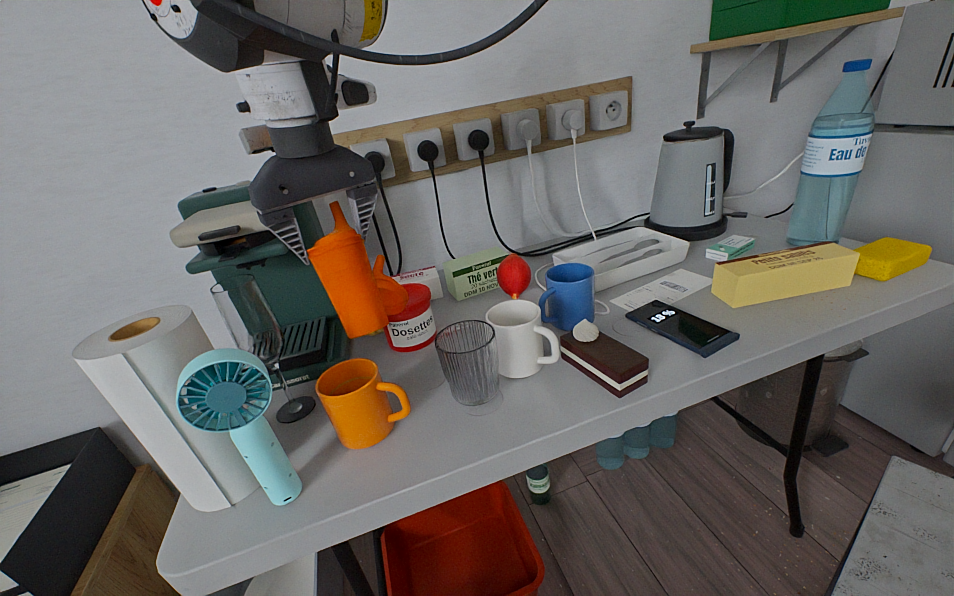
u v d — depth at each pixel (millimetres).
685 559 1030
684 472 1239
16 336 816
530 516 1195
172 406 417
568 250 901
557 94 920
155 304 869
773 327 618
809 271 658
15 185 718
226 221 556
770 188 1256
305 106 407
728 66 1038
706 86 1039
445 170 916
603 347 571
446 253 1022
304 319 771
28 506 819
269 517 466
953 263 963
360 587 662
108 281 824
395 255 984
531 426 523
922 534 361
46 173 724
